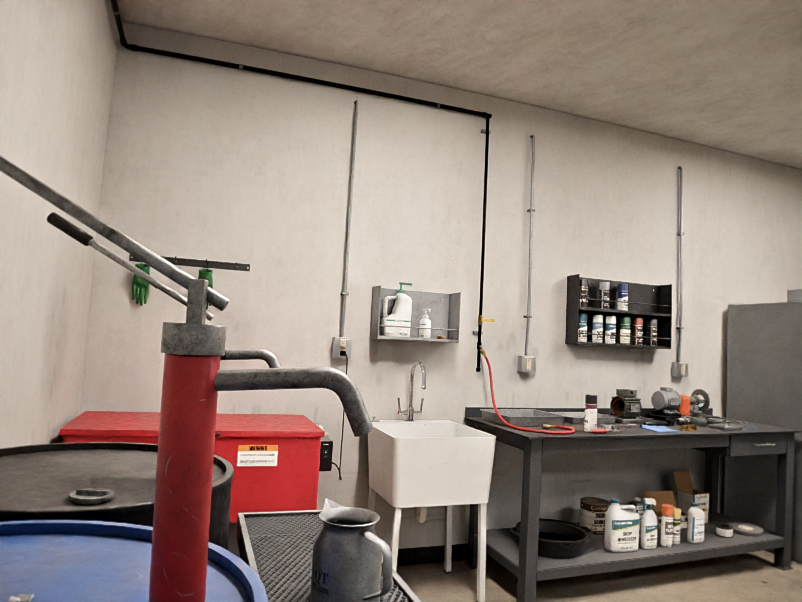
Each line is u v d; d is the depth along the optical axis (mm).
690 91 3427
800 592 3064
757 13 2577
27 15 1540
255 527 1283
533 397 3667
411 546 3334
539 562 2924
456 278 3533
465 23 2854
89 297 2829
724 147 4308
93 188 2702
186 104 3055
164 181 2996
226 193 3100
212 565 719
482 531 2858
